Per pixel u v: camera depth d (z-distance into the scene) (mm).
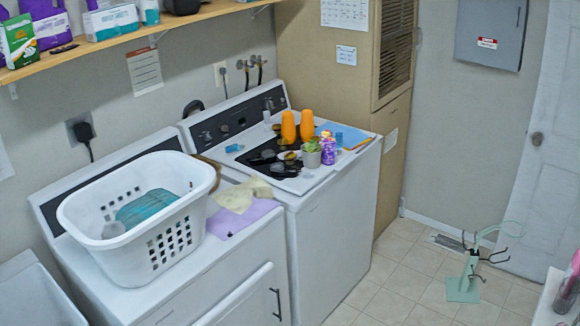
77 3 1270
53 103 1325
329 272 1889
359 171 1800
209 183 1157
